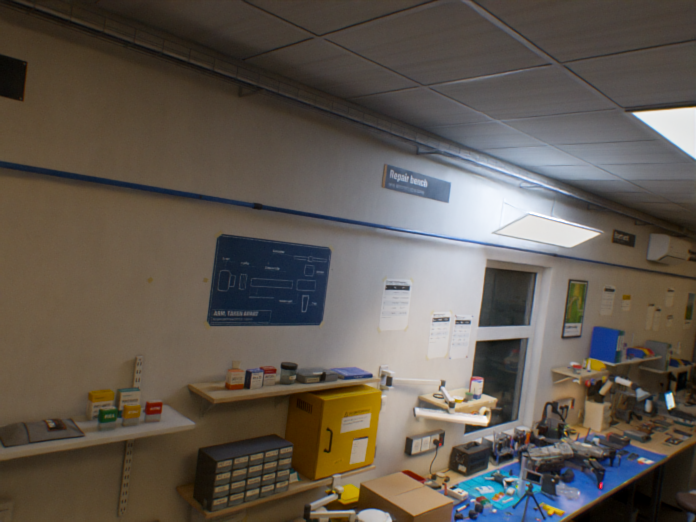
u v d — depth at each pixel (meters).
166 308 2.155
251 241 2.397
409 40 1.840
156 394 2.163
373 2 1.588
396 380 3.057
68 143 1.851
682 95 2.052
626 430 4.857
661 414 5.840
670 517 5.049
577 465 3.978
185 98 2.122
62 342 1.902
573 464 3.989
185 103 2.124
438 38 1.793
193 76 2.135
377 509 2.592
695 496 4.418
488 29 1.677
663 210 5.354
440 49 1.887
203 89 2.169
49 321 1.866
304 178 2.566
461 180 3.430
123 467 2.093
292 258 2.564
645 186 4.119
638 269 5.632
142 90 2.004
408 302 3.189
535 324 4.469
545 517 3.046
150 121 2.036
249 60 2.255
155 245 2.098
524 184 3.971
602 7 1.453
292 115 2.481
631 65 1.822
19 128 1.747
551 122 2.648
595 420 4.947
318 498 2.843
